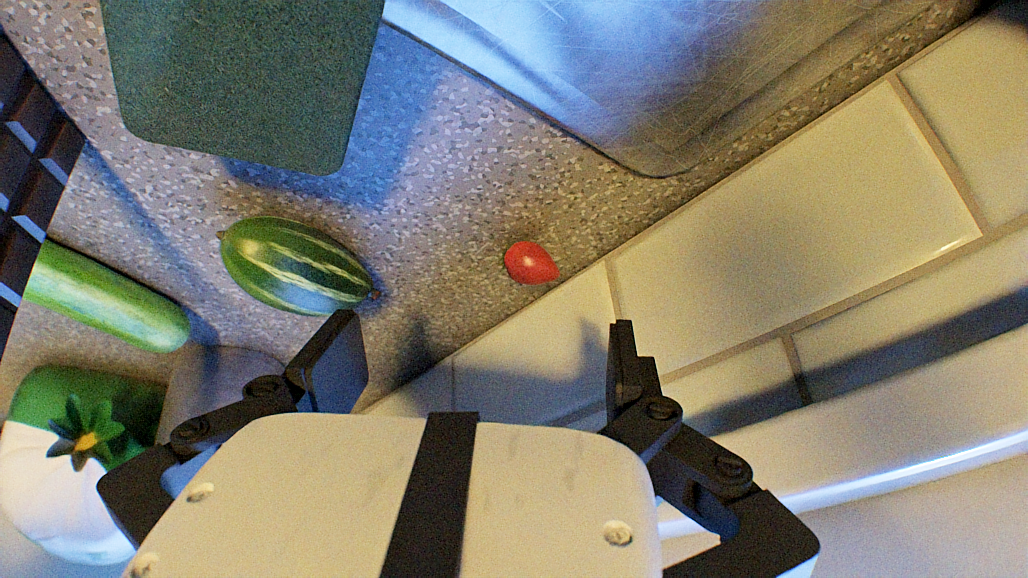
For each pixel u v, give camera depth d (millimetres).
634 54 177
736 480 120
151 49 121
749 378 206
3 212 143
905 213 175
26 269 149
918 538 203
